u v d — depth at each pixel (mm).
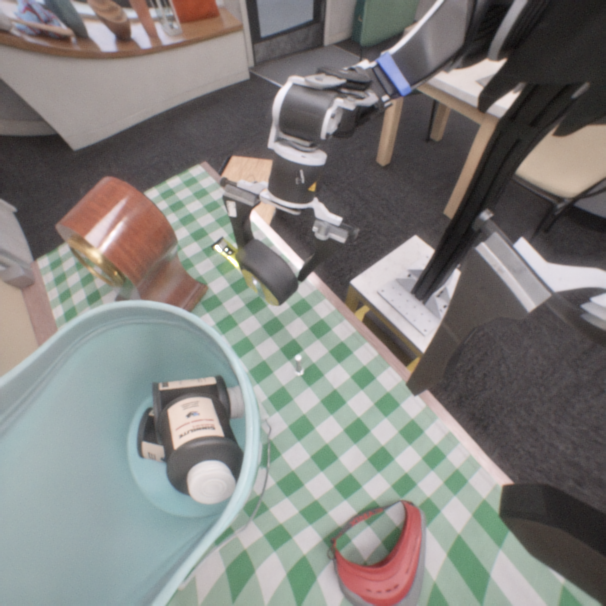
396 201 1832
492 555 452
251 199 372
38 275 741
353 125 384
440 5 395
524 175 1296
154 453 441
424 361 166
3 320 608
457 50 414
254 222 796
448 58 415
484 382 1296
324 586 432
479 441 1171
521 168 1305
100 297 699
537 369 1304
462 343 157
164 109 2477
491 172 522
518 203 1837
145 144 2227
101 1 2127
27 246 1753
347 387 587
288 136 320
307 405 573
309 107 276
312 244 1690
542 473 1112
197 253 752
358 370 603
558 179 1251
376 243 1682
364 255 1645
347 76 307
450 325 154
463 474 498
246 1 2514
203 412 358
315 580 434
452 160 2032
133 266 454
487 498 478
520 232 1713
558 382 1272
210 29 2275
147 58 2147
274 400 579
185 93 2475
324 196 1865
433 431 542
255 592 432
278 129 309
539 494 143
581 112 389
